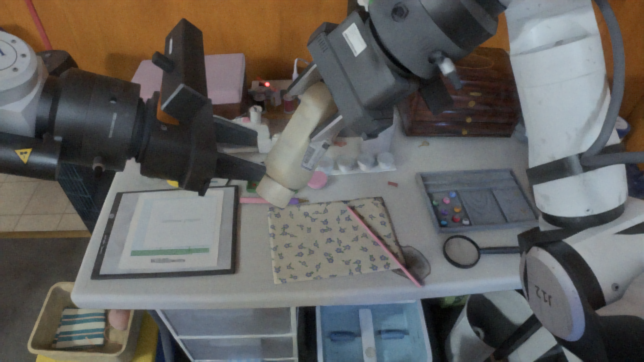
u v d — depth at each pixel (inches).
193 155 13.41
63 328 38.88
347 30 13.04
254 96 34.43
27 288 53.40
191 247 24.97
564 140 10.02
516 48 11.28
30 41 33.44
